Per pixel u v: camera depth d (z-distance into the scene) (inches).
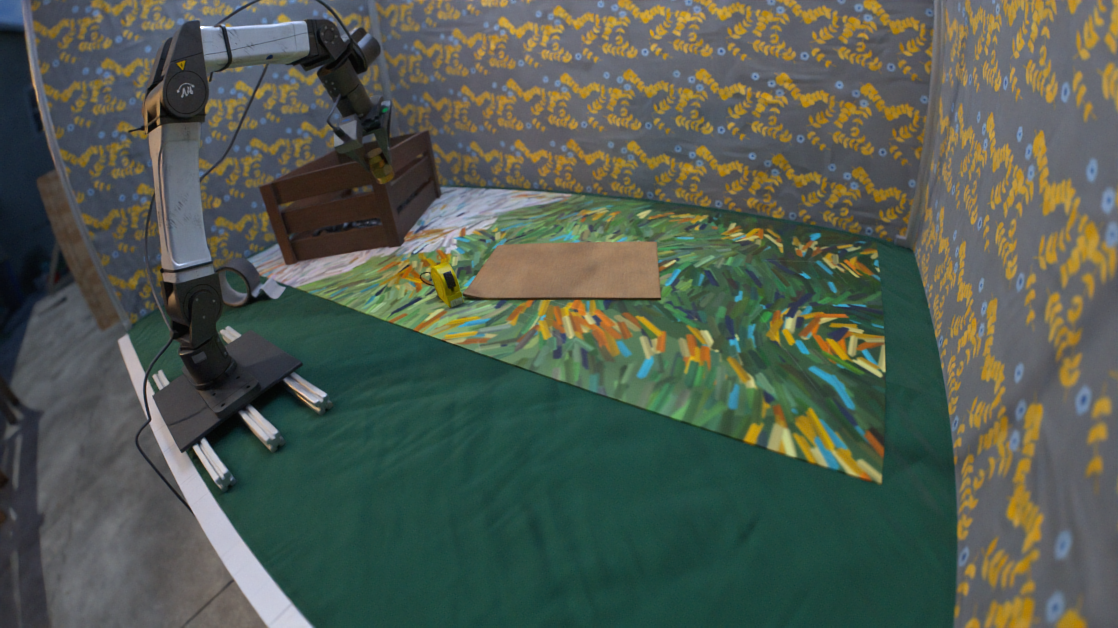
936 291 20.15
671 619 10.56
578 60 35.79
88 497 47.83
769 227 32.14
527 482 15.12
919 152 24.47
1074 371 6.21
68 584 34.11
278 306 29.63
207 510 14.61
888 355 18.30
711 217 34.63
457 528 13.74
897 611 9.13
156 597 35.67
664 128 35.41
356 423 18.40
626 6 30.63
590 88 36.84
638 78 33.99
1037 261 8.76
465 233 36.58
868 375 17.24
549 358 20.81
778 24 25.43
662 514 13.45
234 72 33.62
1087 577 3.77
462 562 12.68
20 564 34.22
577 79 36.96
